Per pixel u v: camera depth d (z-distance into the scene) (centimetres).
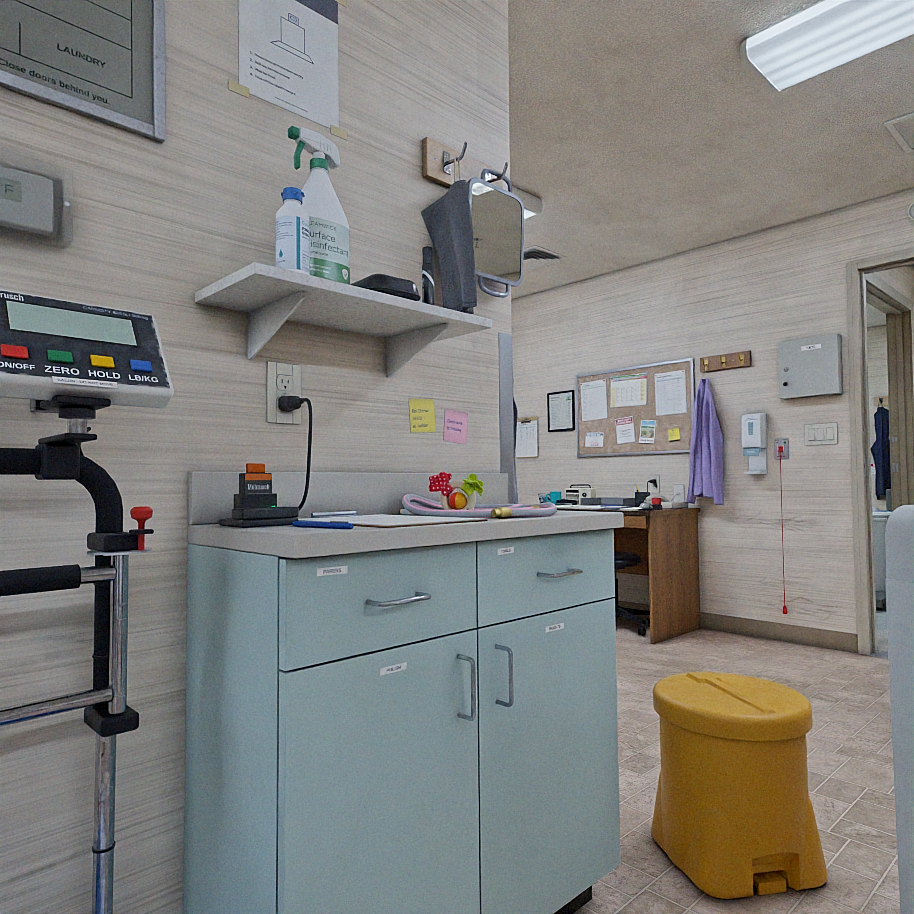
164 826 108.8
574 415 486.1
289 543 88.4
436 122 156.4
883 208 348.7
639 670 322.5
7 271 96.2
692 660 340.0
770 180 327.7
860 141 291.9
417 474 146.4
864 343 356.6
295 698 89.7
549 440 503.0
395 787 101.0
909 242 340.1
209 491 113.7
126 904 104.6
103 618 91.6
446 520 109.8
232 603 100.1
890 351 457.1
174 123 113.6
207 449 115.6
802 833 149.9
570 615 132.8
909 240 340.1
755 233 395.4
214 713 103.7
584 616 136.1
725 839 147.5
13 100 97.6
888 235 346.7
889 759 219.6
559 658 129.9
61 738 99.0
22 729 95.7
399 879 101.0
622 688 294.7
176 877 109.9
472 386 161.9
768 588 386.0
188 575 112.0
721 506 406.7
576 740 132.8
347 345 136.7
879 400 630.5
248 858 94.7
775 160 307.5
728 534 403.3
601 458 469.3
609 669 141.7
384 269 144.1
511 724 119.6
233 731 98.9
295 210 107.4
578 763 133.0
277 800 89.6
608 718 140.8
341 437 134.9
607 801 139.4
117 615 89.1
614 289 464.3
